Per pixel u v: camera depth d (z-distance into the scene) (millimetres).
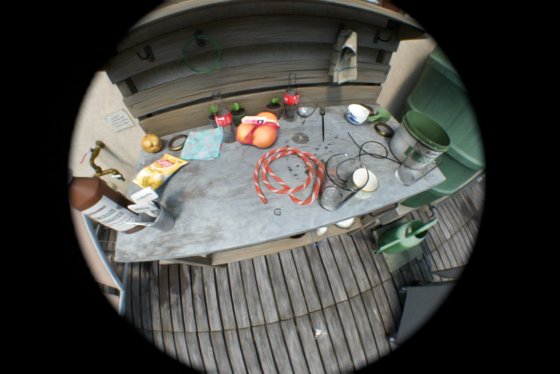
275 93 540
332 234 909
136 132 573
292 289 947
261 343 742
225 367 627
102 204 223
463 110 341
